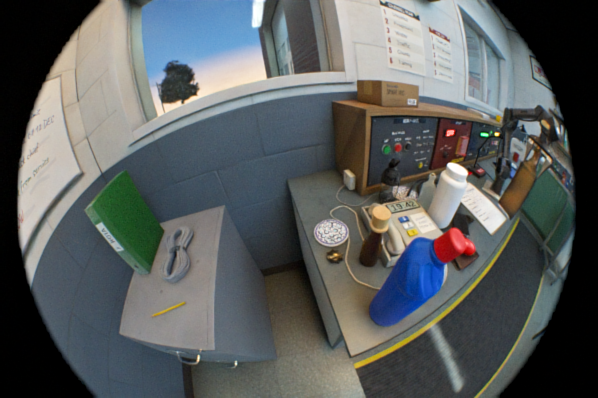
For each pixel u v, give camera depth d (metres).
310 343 0.795
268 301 1.052
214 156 0.637
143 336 0.278
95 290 0.292
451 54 0.454
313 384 0.581
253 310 0.711
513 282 0.492
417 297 0.159
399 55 0.493
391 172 0.470
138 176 0.571
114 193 0.381
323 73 0.521
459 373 0.297
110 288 0.389
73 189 0.274
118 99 0.337
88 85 0.200
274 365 0.697
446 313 0.688
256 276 0.995
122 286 0.474
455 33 0.342
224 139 0.608
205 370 0.632
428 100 0.651
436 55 0.475
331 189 0.666
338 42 0.467
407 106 0.469
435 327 0.651
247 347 0.470
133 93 0.413
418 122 0.475
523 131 0.611
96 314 0.235
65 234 0.201
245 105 0.553
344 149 0.641
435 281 0.148
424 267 0.152
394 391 0.423
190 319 0.357
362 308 0.311
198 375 0.591
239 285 0.658
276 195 0.819
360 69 0.535
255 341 0.566
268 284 1.159
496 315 0.428
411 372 0.485
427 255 0.153
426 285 0.151
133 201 0.490
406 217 0.433
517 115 0.191
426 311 0.259
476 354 0.322
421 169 0.615
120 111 0.371
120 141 0.449
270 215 0.884
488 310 0.509
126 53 0.270
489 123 0.524
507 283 0.536
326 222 0.518
